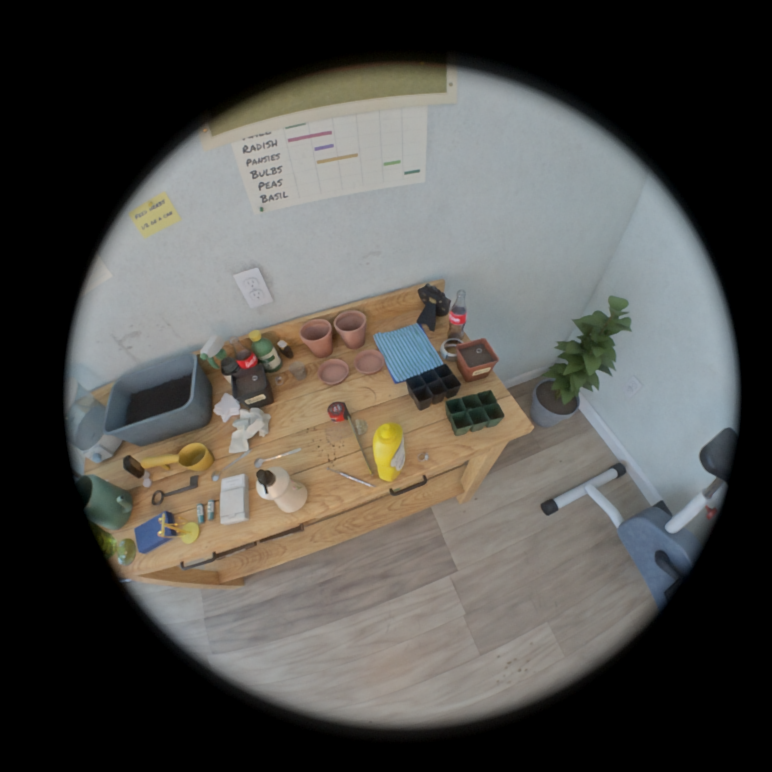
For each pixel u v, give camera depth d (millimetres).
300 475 700
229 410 796
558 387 1411
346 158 603
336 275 834
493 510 1441
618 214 1011
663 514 1031
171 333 768
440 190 739
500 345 1449
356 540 1390
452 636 1148
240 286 744
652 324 1139
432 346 909
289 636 1160
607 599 1173
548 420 1586
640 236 1043
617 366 1392
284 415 796
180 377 819
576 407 1533
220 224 612
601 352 1123
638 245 1069
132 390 784
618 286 1236
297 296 841
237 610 1215
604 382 1506
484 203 812
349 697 1019
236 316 813
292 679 1056
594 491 1368
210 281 705
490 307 1193
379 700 1012
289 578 1298
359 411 794
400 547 1365
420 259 894
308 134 537
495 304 1190
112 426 685
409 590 1260
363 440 745
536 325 1425
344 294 895
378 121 561
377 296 924
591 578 1233
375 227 762
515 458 1588
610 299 1045
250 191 584
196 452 724
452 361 872
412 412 785
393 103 537
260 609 1221
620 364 1370
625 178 875
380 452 572
